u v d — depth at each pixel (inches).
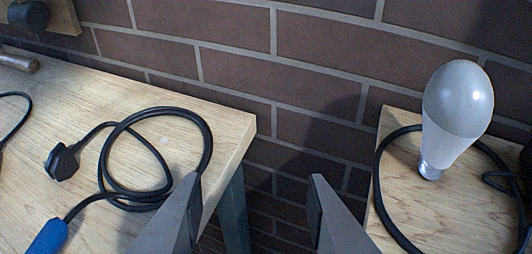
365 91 13.74
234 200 18.61
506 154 11.30
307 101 15.40
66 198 12.75
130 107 17.43
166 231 4.95
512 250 8.30
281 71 14.96
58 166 12.66
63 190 13.06
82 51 20.66
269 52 14.58
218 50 15.70
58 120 16.69
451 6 10.08
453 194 10.04
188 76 17.69
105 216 12.20
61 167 12.85
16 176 13.52
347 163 16.76
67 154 13.10
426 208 9.70
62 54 22.09
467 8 9.85
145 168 14.16
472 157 11.25
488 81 7.70
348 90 14.08
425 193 10.14
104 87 18.98
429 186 10.34
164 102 17.71
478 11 9.72
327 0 11.99
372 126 14.69
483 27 9.95
